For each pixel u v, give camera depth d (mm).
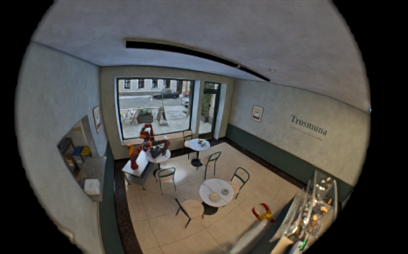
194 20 461
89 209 467
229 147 4035
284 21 245
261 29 402
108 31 448
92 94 1441
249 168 2812
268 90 2915
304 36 253
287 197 1429
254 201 1642
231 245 726
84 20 215
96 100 1669
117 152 2505
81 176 868
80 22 209
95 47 648
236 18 375
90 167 1131
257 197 1735
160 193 1890
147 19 424
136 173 1768
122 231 756
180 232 1049
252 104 3518
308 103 1779
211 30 568
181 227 1158
